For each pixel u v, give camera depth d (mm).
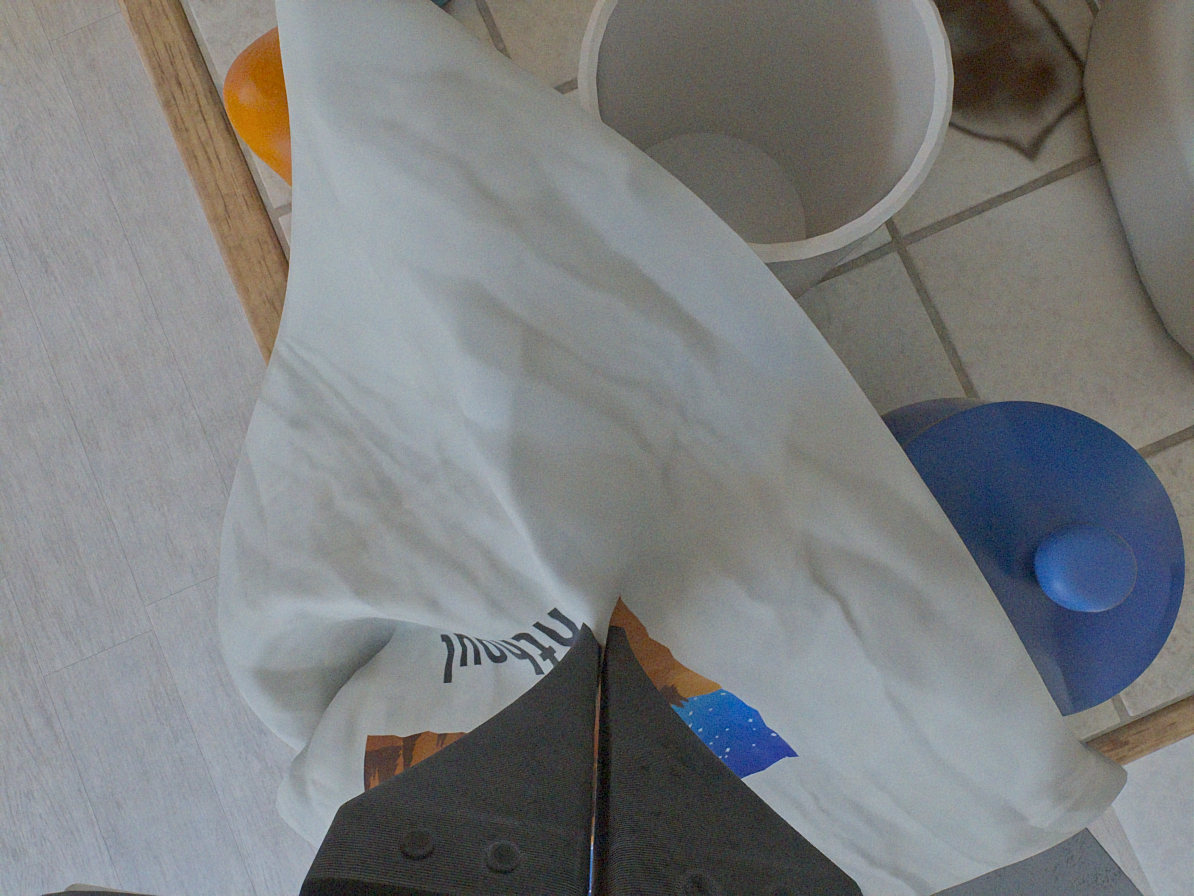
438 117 128
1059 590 149
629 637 169
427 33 129
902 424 195
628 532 152
